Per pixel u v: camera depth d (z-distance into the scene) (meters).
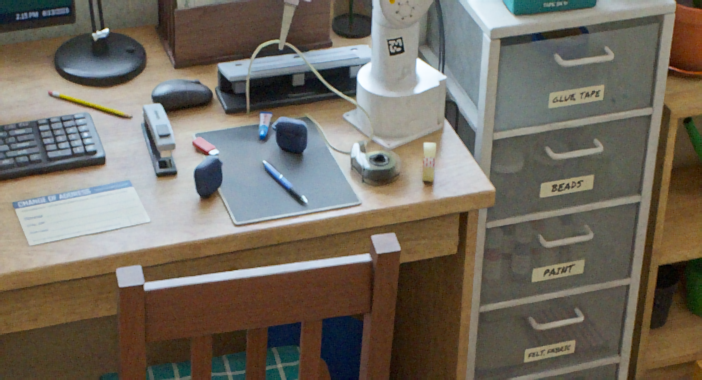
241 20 3.126
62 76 3.100
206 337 2.379
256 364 2.430
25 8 2.993
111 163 2.873
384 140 2.934
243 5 3.113
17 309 2.694
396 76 2.903
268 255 2.790
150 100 3.040
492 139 3.119
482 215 3.193
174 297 2.322
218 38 3.130
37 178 2.833
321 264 2.360
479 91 3.092
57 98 3.041
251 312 2.363
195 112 3.010
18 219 2.736
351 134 2.959
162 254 2.690
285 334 3.373
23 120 2.979
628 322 3.431
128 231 2.714
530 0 3.031
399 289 3.273
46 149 2.862
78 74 3.075
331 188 2.816
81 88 3.070
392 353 3.367
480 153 3.128
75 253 2.664
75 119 2.935
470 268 2.928
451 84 3.252
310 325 2.411
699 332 3.760
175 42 3.110
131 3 3.255
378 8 2.865
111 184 2.819
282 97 3.029
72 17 3.029
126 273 2.292
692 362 3.746
